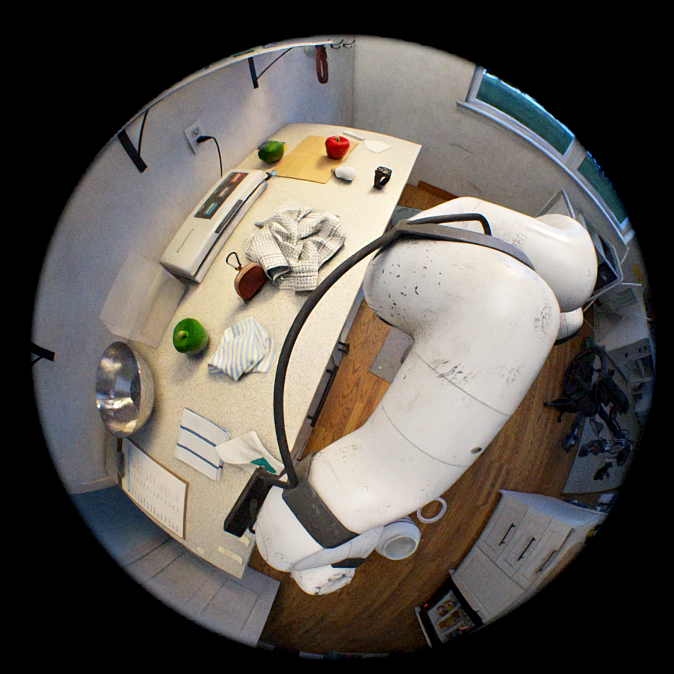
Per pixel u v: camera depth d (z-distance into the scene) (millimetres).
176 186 456
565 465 1232
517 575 506
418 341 141
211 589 668
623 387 1337
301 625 935
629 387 1329
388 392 153
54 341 212
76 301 278
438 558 1136
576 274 114
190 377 488
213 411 474
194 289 531
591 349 1127
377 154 632
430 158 1345
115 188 250
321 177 598
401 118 1071
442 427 114
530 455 1277
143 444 450
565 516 586
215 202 499
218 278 535
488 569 764
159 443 453
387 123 1159
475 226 173
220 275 537
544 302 90
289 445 463
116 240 349
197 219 490
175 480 430
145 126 183
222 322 513
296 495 134
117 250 368
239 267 434
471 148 1074
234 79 282
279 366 126
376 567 1136
